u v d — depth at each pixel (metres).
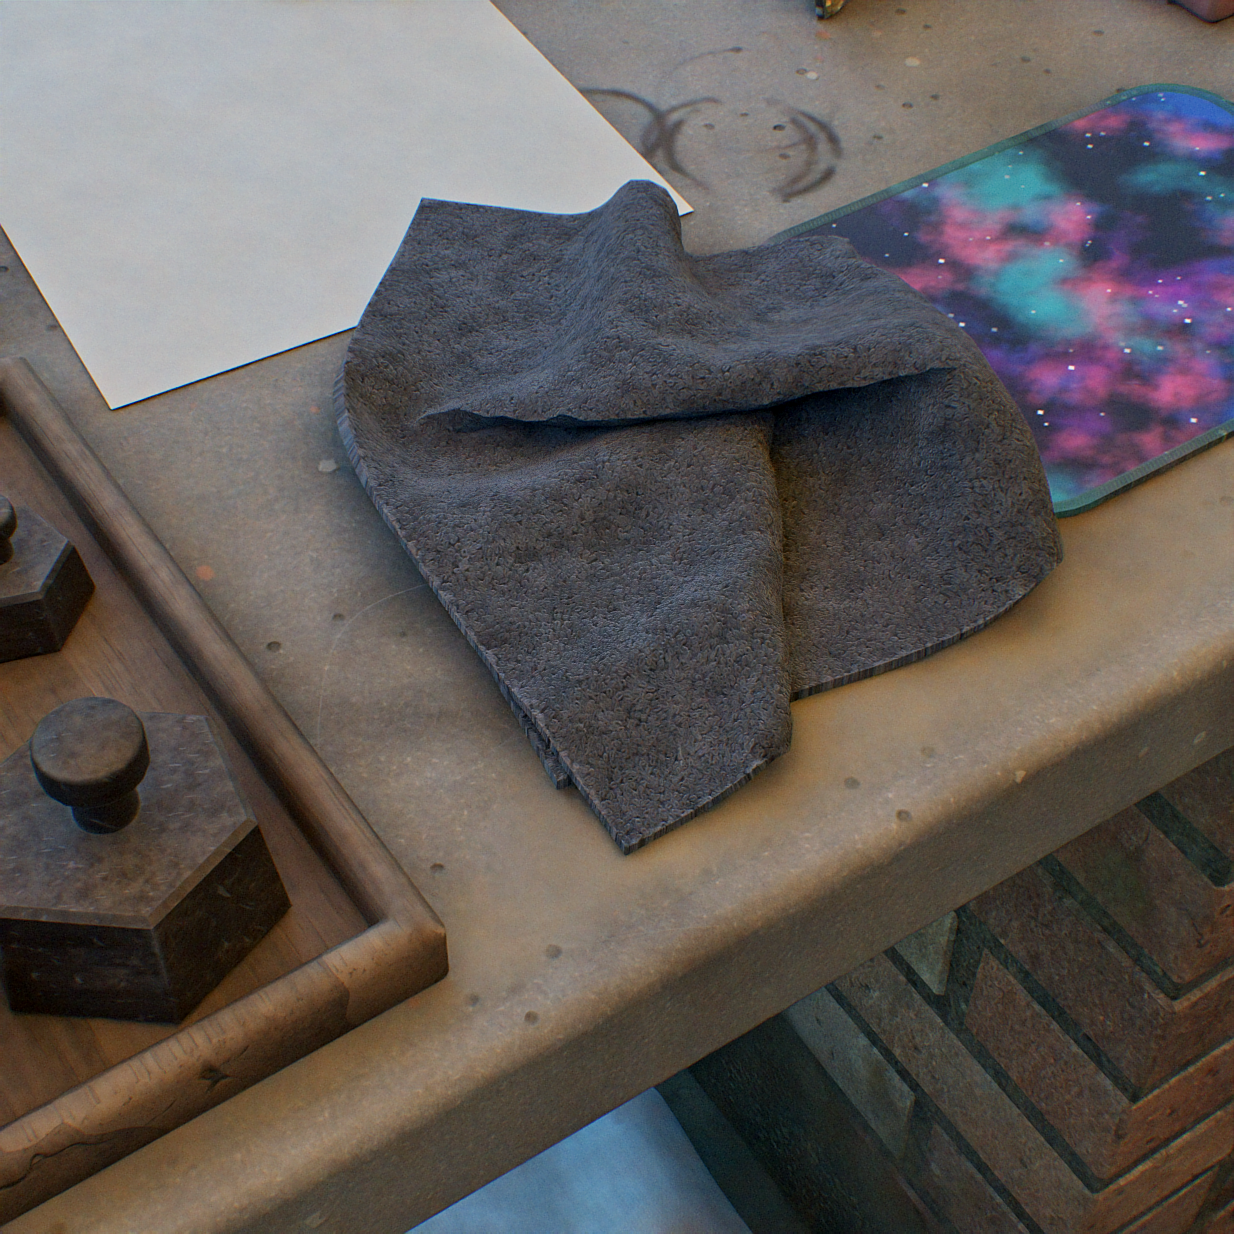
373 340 0.623
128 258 0.672
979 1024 1.016
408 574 0.578
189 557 0.582
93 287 0.662
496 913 0.501
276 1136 0.460
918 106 0.738
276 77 0.744
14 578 0.535
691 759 0.524
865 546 0.580
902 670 0.556
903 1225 1.198
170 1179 0.453
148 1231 0.445
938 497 0.573
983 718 0.545
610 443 0.588
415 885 0.506
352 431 0.589
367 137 0.719
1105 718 0.548
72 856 0.457
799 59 0.758
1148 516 0.597
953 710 0.546
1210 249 0.677
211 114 0.728
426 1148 0.479
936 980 1.033
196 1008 0.473
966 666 0.557
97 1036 0.468
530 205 0.694
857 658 0.553
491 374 0.628
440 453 0.605
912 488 0.581
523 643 0.545
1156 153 0.714
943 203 0.693
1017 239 0.680
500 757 0.534
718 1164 1.372
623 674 0.534
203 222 0.685
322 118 0.727
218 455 0.610
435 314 0.643
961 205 0.692
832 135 0.724
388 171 0.706
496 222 0.680
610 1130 1.157
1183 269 0.670
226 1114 0.463
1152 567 0.583
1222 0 0.769
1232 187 0.701
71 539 0.575
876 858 0.519
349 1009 0.471
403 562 0.581
